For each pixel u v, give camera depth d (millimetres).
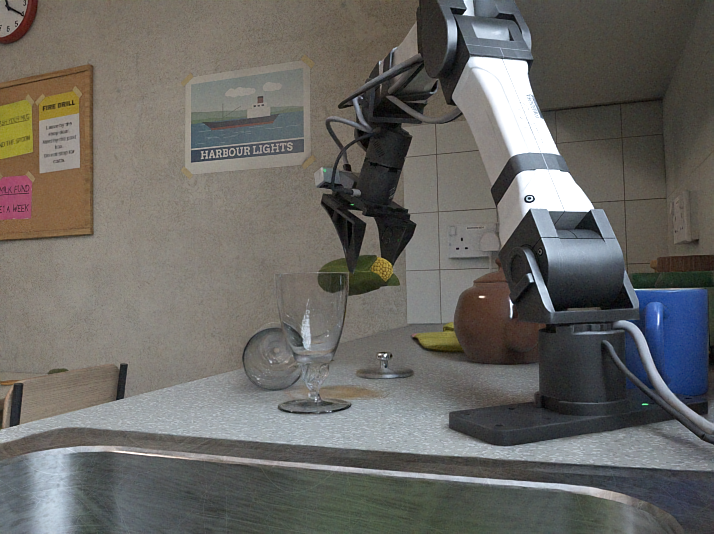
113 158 1995
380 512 342
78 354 2034
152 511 393
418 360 856
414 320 1631
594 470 329
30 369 2108
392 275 920
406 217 912
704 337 538
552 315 438
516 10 624
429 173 1623
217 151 1857
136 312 1953
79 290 2036
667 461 351
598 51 1119
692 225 1039
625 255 1455
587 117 1489
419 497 335
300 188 1760
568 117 1504
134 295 1957
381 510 342
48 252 2086
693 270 696
